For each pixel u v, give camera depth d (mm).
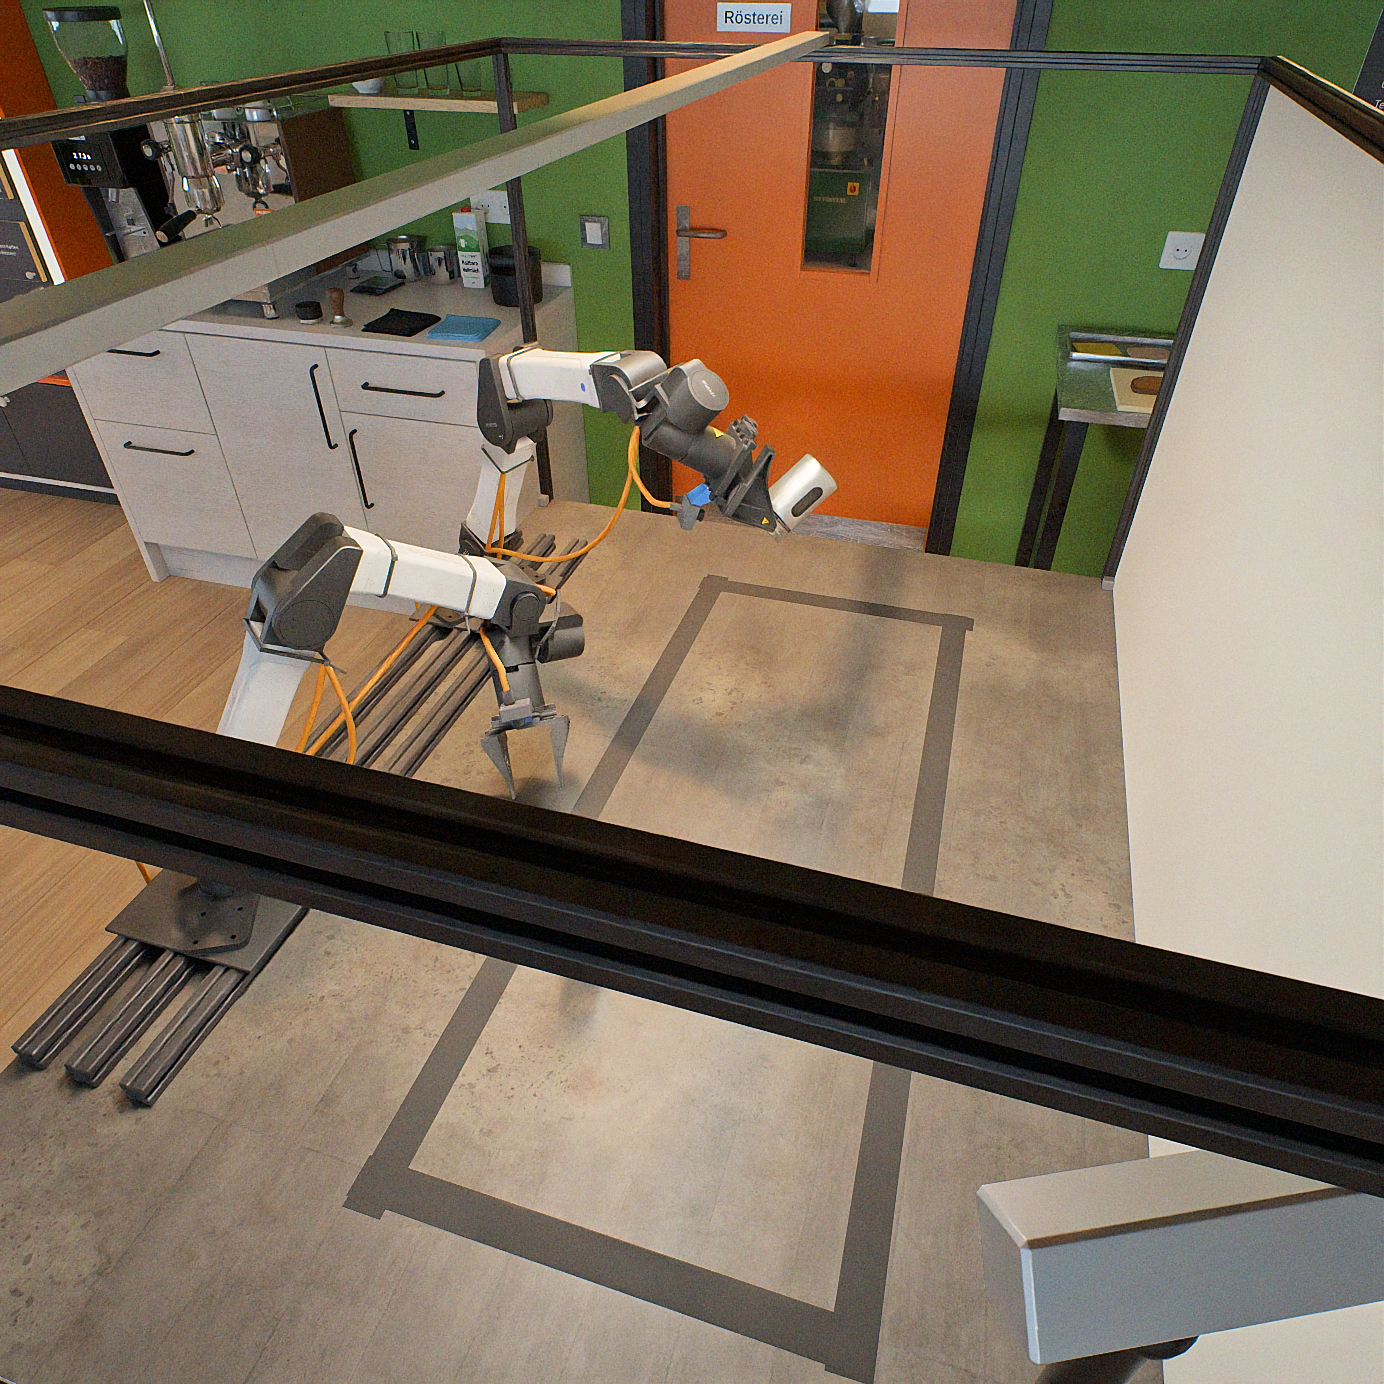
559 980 1074
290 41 2639
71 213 3045
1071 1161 915
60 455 3551
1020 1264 208
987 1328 805
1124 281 2435
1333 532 759
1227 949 817
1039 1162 914
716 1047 1009
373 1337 800
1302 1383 563
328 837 160
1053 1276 207
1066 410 2087
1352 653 683
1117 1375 256
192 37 2705
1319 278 911
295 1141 930
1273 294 1056
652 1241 859
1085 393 2150
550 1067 991
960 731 1413
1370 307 772
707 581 1744
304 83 1120
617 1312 814
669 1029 1026
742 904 154
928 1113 952
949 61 1341
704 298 2861
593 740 1397
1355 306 805
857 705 1461
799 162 2569
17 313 333
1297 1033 135
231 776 176
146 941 1074
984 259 2489
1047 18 2159
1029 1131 938
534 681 1178
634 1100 963
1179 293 2418
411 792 168
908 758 1366
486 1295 824
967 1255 849
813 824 1264
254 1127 941
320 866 162
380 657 2888
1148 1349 233
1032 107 2266
